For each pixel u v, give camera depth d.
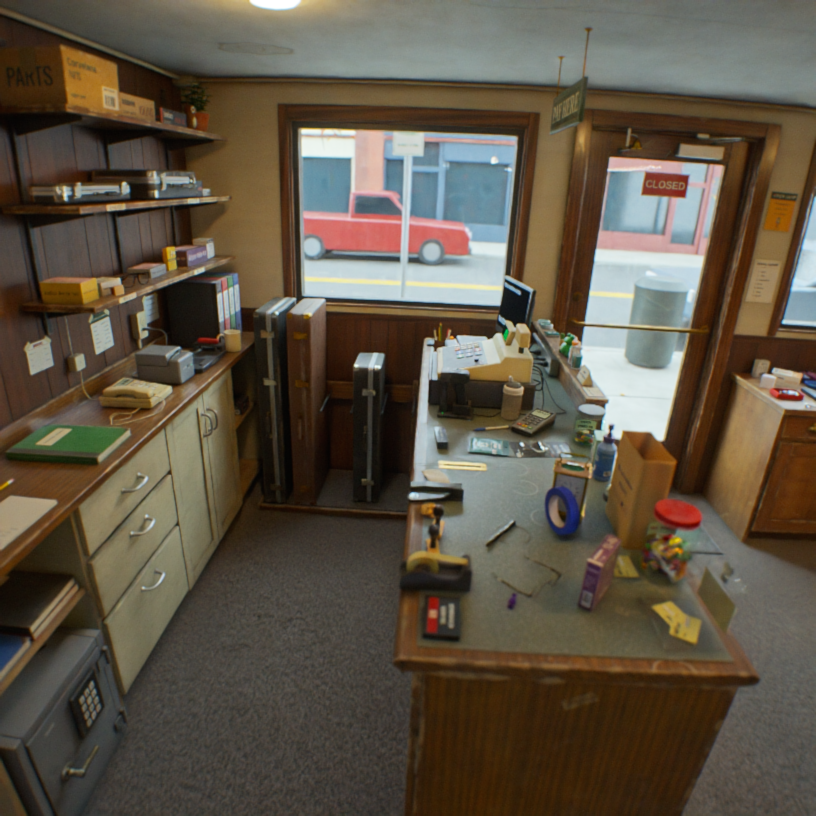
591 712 0.999
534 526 1.367
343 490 3.162
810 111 2.499
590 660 0.977
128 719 1.793
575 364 2.139
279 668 2.034
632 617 1.078
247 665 2.039
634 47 1.753
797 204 2.699
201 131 2.341
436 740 1.050
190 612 2.278
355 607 2.356
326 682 1.986
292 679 1.991
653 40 1.652
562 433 1.895
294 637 2.181
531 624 1.055
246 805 1.555
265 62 2.257
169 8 1.518
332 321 3.082
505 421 1.973
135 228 2.363
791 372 2.866
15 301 1.677
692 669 0.959
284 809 1.551
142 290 1.954
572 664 0.968
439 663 0.971
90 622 1.625
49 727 1.344
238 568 2.558
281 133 2.716
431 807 1.136
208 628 2.201
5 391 1.662
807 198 2.676
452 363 2.116
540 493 1.517
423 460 1.677
